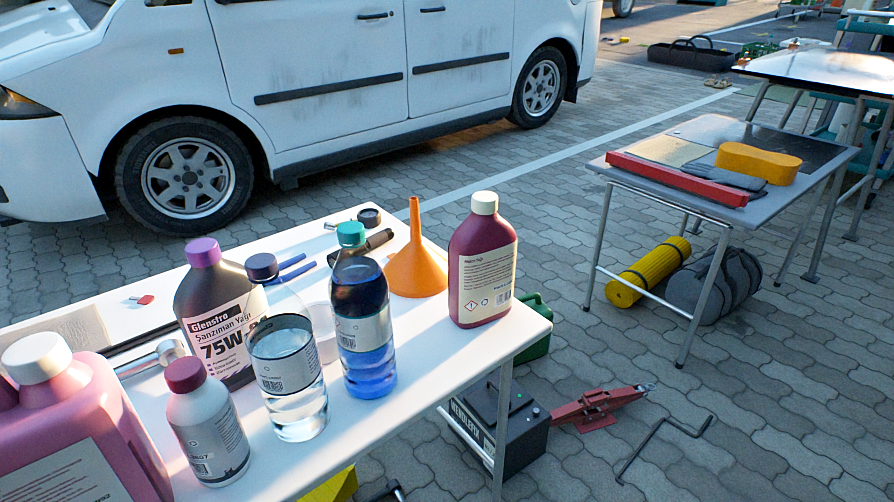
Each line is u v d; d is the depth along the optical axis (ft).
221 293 2.061
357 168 10.284
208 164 7.731
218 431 1.752
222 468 1.838
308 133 8.258
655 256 6.598
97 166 6.534
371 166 10.366
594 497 4.177
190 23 6.506
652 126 12.337
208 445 1.751
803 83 5.732
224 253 3.326
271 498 1.857
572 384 5.237
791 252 6.336
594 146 11.192
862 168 8.233
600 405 4.708
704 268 5.960
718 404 4.991
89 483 1.519
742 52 17.832
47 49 5.853
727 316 6.143
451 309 2.652
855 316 6.114
